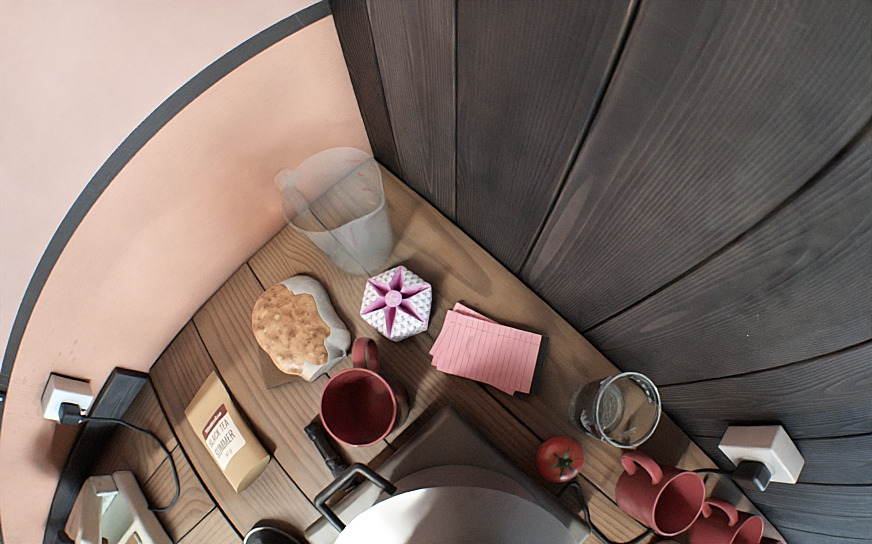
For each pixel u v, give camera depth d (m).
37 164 0.099
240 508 0.311
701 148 0.132
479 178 0.337
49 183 0.122
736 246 0.149
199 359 0.390
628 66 0.131
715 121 0.114
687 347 0.251
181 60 0.185
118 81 0.141
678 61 0.107
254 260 0.450
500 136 0.260
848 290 0.083
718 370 0.229
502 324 0.413
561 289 0.377
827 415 0.121
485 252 0.451
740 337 0.185
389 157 0.478
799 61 0.055
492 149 0.282
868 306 0.071
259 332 0.358
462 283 0.434
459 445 0.303
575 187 0.238
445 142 0.332
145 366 0.369
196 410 0.357
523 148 0.250
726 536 0.213
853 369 0.090
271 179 0.394
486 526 0.181
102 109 0.142
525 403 0.375
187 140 0.252
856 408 0.088
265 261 0.449
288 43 0.266
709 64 0.095
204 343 0.403
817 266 0.100
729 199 0.136
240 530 0.297
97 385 0.280
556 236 0.308
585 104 0.173
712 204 0.148
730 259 0.159
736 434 0.228
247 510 0.311
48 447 0.175
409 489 0.217
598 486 0.330
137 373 0.352
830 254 0.089
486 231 0.420
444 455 0.299
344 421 0.329
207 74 0.220
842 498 0.098
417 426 0.366
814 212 0.089
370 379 0.384
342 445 0.355
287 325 0.364
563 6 0.128
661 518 0.266
